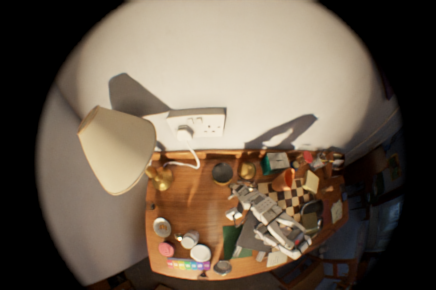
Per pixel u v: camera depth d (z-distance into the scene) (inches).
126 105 7.44
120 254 9.19
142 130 7.19
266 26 2.54
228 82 7.46
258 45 4.17
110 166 4.93
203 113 9.55
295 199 17.12
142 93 6.93
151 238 12.86
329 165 17.67
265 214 8.27
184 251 12.73
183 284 25.01
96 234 6.04
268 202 9.06
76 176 5.08
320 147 18.28
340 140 14.78
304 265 27.73
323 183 18.68
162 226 13.71
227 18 2.32
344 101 6.10
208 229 14.69
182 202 16.14
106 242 7.41
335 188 18.19
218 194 17.09
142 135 7.07
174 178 17.65
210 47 4.49
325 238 12.90
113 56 2.29
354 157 28.19
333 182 18.89
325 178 18.77
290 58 4.55
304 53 3.63
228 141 16.09
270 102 9.32
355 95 4.21
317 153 19.50
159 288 18.13
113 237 9.71
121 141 5.35
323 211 15.82
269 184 18.18
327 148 18.69
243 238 13.43
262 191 17.62
